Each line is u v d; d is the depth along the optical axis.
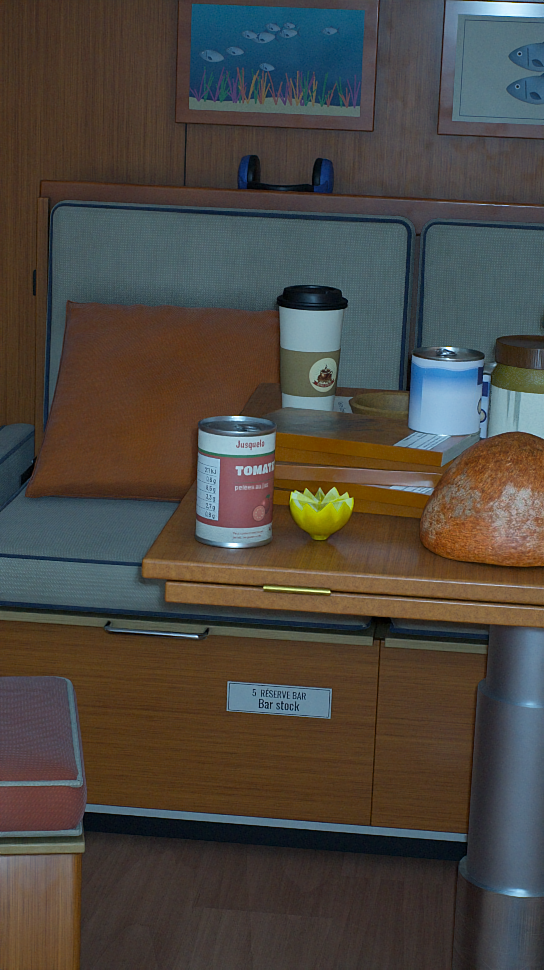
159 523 2.991
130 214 3.333
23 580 2.838
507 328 3.287
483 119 3.478
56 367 3.380
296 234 3.308
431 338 3.306
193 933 2.689
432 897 2.826
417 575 1.793
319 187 3.415
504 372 2.041
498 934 2.269
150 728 2.915
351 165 3.538
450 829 2.898
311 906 2.783
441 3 3.458
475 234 3.275
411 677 2.853
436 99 3.496
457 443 2.000
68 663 2.906
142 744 2.922
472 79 3.465
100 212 3.338
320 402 2.348
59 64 3.555
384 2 3.469
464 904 2.300
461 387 2.024
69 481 3.104
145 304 3.346
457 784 2.882
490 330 3.290
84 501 3.116
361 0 3.456
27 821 2.091
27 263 3.642
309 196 3.339
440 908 2.793
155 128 3.561
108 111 3.564
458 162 3.516
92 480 3.099
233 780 2.919
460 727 2.862
